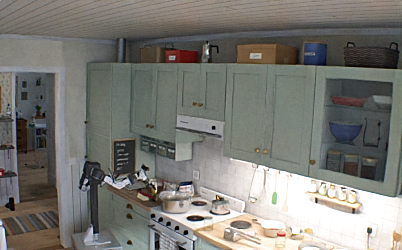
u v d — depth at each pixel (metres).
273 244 2.750
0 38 3.607
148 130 3.849
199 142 3.800
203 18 2.562
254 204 3.318
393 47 2.347
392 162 2.073
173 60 3.594
